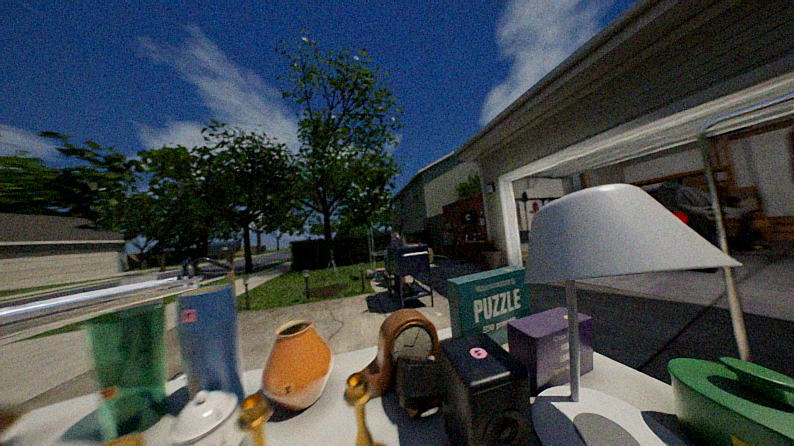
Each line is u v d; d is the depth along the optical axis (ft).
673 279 6.751
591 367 1.047
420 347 1.226
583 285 8.061
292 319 7.870
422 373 0.987
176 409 0.982
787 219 10.882
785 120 10.679
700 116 5.334
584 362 1.036
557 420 0.756
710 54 4.149
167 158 17.892
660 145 8.048
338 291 11.946
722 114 5.515
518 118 9.942
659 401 0.752
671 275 7.203
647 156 16.980
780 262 6.984
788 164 11.420
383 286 12.211
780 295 4.627
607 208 0.553
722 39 3.998
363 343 5.640
